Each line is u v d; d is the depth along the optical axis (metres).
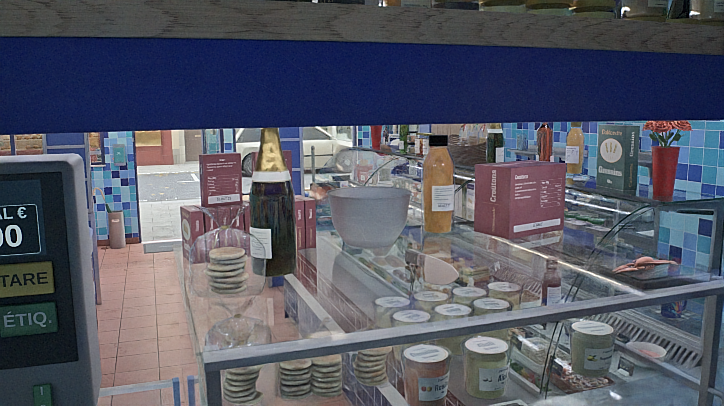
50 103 0.627
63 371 0.701
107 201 8.131
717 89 0.924
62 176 0.673
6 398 0.684
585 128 5.626
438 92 0.770
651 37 0.871
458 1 1.084
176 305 5.689
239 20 0.680
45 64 0.621
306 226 1.367
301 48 0.706
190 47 0.666
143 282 6.453
